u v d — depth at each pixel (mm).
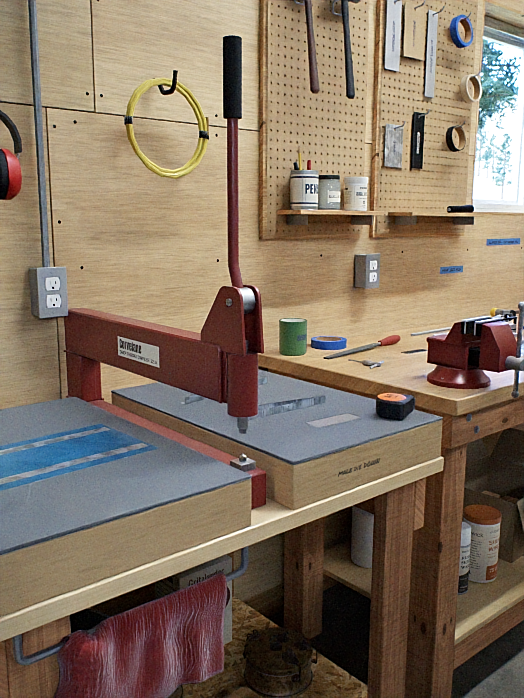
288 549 2101
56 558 879
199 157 1709
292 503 1154
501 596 1969
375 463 1282
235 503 1067
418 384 1627
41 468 1103
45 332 1605
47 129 1540
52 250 1587
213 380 1165
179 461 1140
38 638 918
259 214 1966
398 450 1323
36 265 1567
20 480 1052
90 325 1497
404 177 2329
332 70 2043
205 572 1691
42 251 1544
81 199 1615
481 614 1878
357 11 2074
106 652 945
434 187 2444
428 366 1829
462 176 2543
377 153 2231
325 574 2208
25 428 1316
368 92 2189
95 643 935
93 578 920
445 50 2372
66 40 1537
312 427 1331
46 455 1164
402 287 2445
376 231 2311
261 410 1394
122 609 1860
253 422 1362
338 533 2411
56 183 1570
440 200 2478
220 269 1909
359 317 2318
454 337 1598
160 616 1014
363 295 2315
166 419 1435
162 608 1020
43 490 1015
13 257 1531
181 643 1056
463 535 1944
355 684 1622
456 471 1652
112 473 1085
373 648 1465
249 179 1929
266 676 1570
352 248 2246
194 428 1358
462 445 1652
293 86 1954
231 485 1057
